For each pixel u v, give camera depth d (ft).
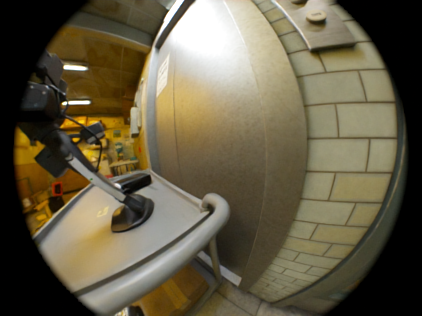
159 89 1.712
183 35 0.919
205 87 0.825
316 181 0.263
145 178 1.091
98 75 2.260
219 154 0.850
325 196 0.228
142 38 1.559
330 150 0.212
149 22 1.170
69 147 0.179
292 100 0.268
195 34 0.747
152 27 1.419
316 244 0.214
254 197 0.670
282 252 0.355
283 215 0.347
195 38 0.765
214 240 0.572
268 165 0.391
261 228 0.435
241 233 0.797
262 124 0.558
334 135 0.192
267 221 0.409
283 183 0.348
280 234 0.351
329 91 0.165
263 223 0.426
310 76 0.200
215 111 0.800
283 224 0.344
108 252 0.171
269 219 0.401
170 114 1.403
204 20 0.582
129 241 0.283
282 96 0.291
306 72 0.205
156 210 0.606
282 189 0.352
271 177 0.386
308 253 0.232
